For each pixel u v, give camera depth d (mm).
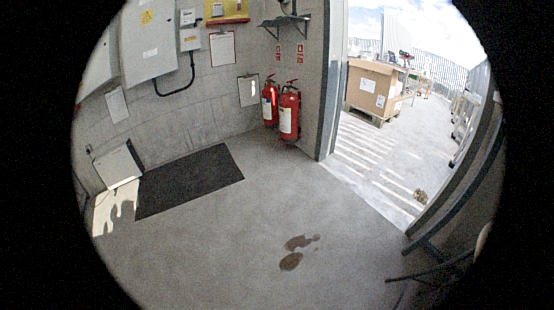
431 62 4739
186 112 1193
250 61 1308
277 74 1303
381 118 1668
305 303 446
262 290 501
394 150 1378
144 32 529
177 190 961
